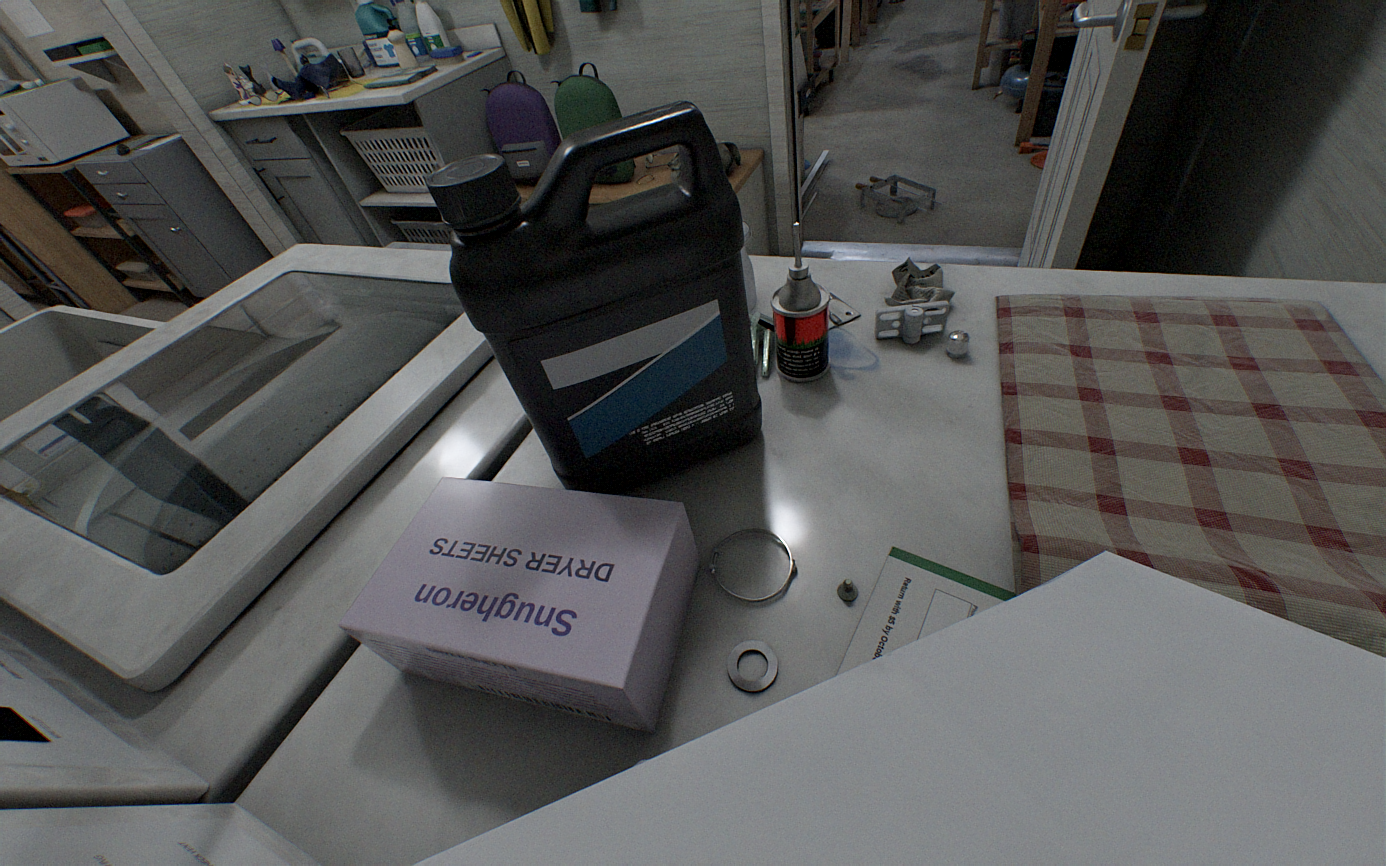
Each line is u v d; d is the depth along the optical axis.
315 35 2.580
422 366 0.542
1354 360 0.377
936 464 0.385
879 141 3.195
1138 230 1.777
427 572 0.313
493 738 0.305
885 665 0.189
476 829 0.275
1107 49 1.003
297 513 0.424
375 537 0.426
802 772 0.159
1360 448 0.331
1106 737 0.153
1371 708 0.143
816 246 2.444
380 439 0.473
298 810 0.296
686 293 0.318
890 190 2.694
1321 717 0.144
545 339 0.306
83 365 1.154
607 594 0.283
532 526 0.323
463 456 0.475
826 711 0.176
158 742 0.337
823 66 3.930
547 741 0.299
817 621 0.321
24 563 0.436
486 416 0.509
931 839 0.139
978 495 0.362
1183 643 0.175
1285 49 1.076
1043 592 0.211
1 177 2.827
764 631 0.322
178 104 2.262
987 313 0.491
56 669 0.389
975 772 0.152
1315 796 0.129
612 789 0.163
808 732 0.170
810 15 3.318
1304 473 0.328
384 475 0.475
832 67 4.085
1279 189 1.013
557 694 0.284
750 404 0.396
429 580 0.308
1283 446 0.343
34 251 2.968
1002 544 0.335
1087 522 0.323
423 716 0.320
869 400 0.440
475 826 0.276
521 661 0.265
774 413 0.448
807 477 0.396
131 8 2.097
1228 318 0.426
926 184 2.709
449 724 0.315
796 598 0.333
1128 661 0.174
